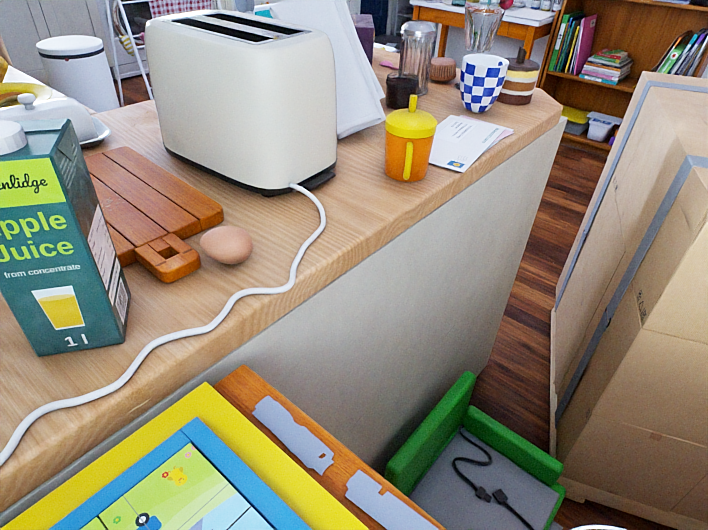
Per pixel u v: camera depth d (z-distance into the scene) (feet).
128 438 1.255
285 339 1.774
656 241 2.888
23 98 2.261
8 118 2.216
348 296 2.015
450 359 3.846
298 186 2.047
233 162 2.070
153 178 2.096
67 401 1.217
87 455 1.262
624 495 3.692
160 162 2.350
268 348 1.711
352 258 1.895
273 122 1.893
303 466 1.260
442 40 11.506
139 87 12.042
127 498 1.093
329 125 2.150
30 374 1.304
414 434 3.322
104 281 1.285
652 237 2.931
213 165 2.169
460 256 2.928
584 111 10.259
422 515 1.171
